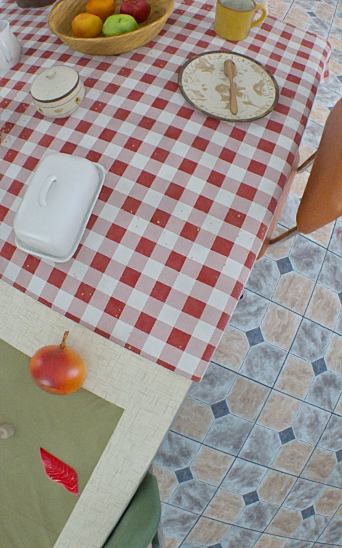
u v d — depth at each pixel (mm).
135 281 493
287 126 537
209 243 502
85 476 441
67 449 449
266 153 527
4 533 414
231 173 524
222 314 481
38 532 418
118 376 471
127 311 485
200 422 1164
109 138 536
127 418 460
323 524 1065
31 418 457
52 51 581
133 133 537
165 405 464
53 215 442
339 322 1227
